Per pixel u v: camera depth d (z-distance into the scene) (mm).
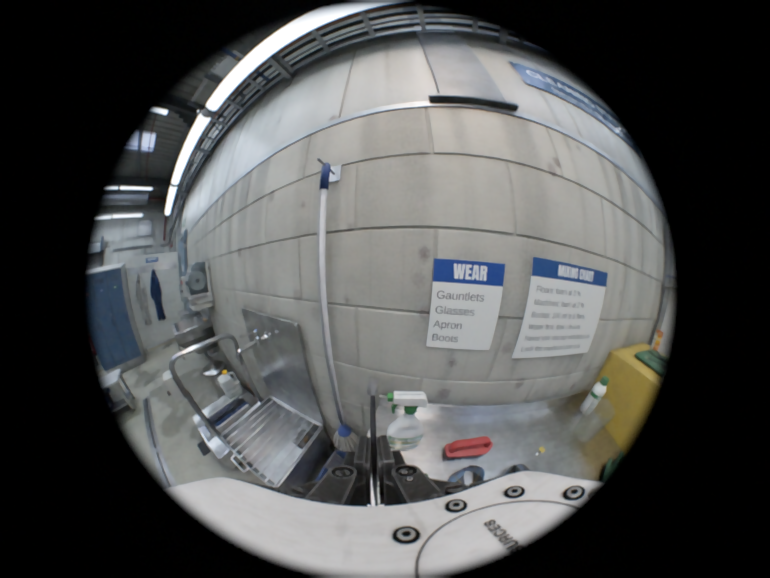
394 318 445
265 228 534
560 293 279
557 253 267
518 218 291
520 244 305
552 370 315
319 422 698
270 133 439
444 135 290
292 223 484
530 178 247
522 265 313
